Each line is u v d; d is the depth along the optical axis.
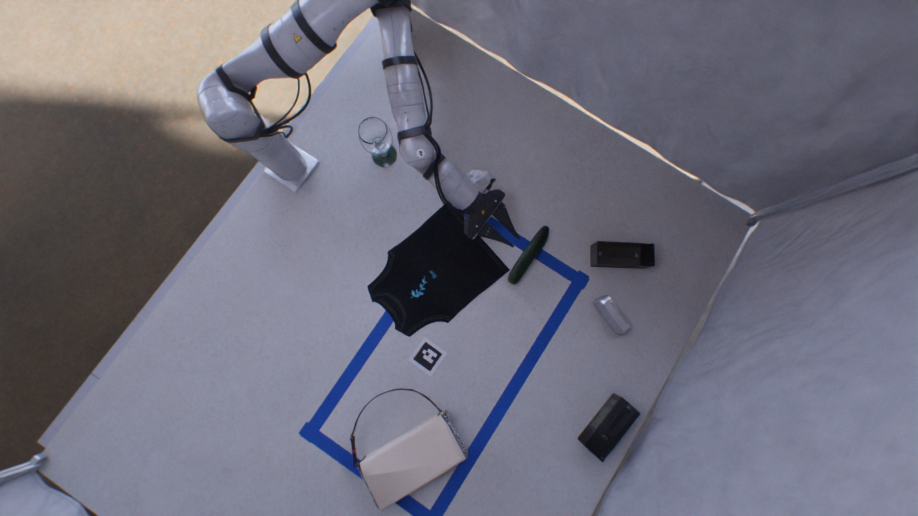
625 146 1.087
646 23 0.768
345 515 0.929
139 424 0.949
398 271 1.016
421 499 0.938
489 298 1.015
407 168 1.062
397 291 1.009
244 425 0.954
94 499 0.922
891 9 0.539
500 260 1.027
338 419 0.961
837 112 0.703
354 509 0.932
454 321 1.004
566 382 0.987
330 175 1.054
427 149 0.760
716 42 0.717
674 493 0.754
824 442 0.555
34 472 0.925
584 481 0.953
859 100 0.664
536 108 1.098
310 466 0.944
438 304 1.006
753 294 0.890
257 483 0.935
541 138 1.085
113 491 0.925
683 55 0.777
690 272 1.037
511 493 0.945
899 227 0.653
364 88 1.095
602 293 1.023
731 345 0.865
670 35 0.759
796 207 0.924
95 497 0.923
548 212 1.053
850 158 0.766
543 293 1.020
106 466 0.933
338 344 0.988
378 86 1.097
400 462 0.898
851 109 0.685
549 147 1.081
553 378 0.988
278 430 0.954
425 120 0.754
